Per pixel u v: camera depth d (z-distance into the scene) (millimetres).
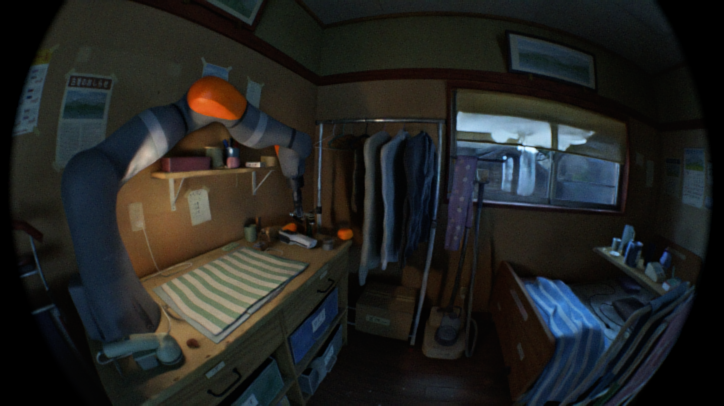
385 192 965
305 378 684
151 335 209
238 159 795
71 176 128
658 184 565
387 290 1343
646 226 671
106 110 308
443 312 1206
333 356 946
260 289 565
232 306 459
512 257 1247
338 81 1503
